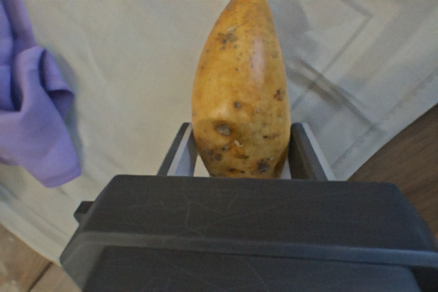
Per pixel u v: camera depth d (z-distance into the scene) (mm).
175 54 148
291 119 147
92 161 199
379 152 142
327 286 53
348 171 150
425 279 58
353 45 124
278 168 123
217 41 103
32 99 153
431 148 135
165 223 65
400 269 55
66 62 169
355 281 53
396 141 138
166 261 59
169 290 54
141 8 143
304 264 57
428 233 61
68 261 71
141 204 70
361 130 139
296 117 145
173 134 170
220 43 102
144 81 160
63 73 173
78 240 66
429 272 56
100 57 161
